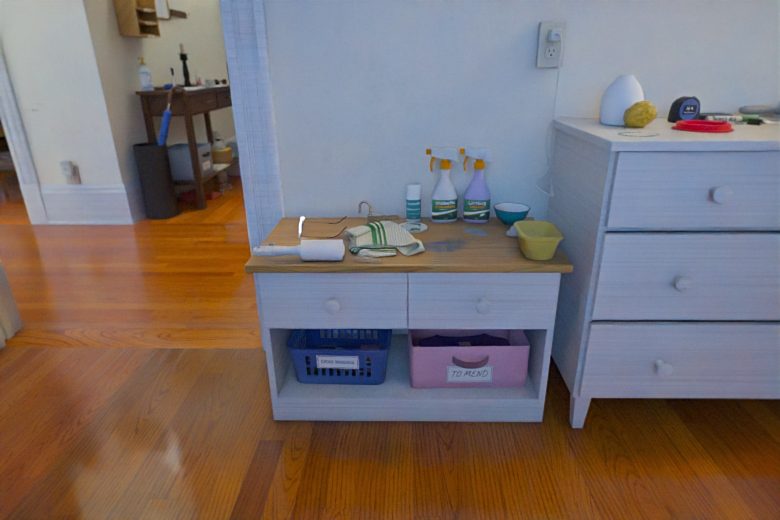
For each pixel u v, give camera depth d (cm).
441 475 122.0
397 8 136.5
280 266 119.6
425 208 157.8
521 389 141.3
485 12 136.5
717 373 125.2
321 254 119.2
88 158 304.8
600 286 116.7
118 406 147.8
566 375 136.1
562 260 120.8
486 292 122.9
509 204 151.9
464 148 143.4
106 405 148.2
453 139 149.5
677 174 106.5
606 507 112.9
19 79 288.1
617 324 120.8
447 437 134.4
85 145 301.8
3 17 275.9
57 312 204.5
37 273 243.2
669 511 111.8
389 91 144.7
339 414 140.2
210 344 179.3
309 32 139.2
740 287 116.2
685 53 139.4
